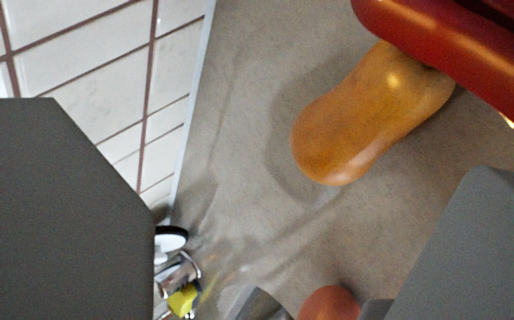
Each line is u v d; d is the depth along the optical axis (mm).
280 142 526
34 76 424
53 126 51
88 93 485
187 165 716
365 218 482
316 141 382
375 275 513
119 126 562
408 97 319
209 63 553
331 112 365
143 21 458
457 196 78
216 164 651
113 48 460
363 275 529
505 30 266
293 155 404
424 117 334
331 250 550
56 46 414
